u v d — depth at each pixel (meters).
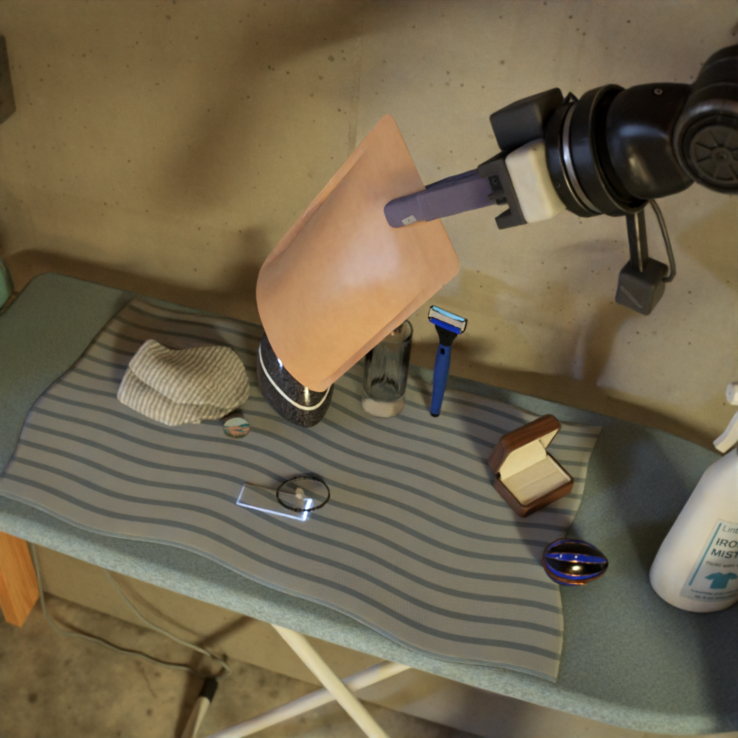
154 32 1.033
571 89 0.937
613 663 0.849
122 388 1.024
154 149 1.134
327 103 1.028
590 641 0.865
